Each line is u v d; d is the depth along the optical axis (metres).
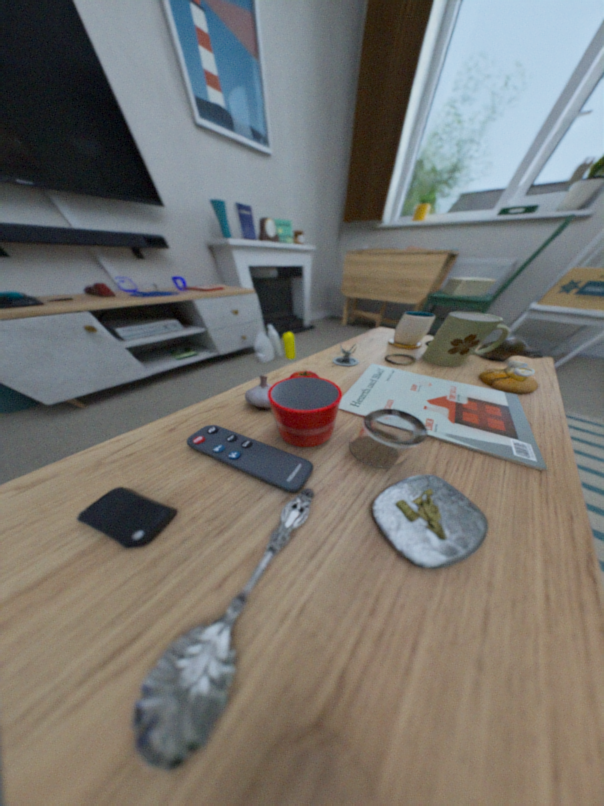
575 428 0.840
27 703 0.099
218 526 0.166
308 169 1.281
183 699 0.094
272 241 1.252
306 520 0.171
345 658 0.112
